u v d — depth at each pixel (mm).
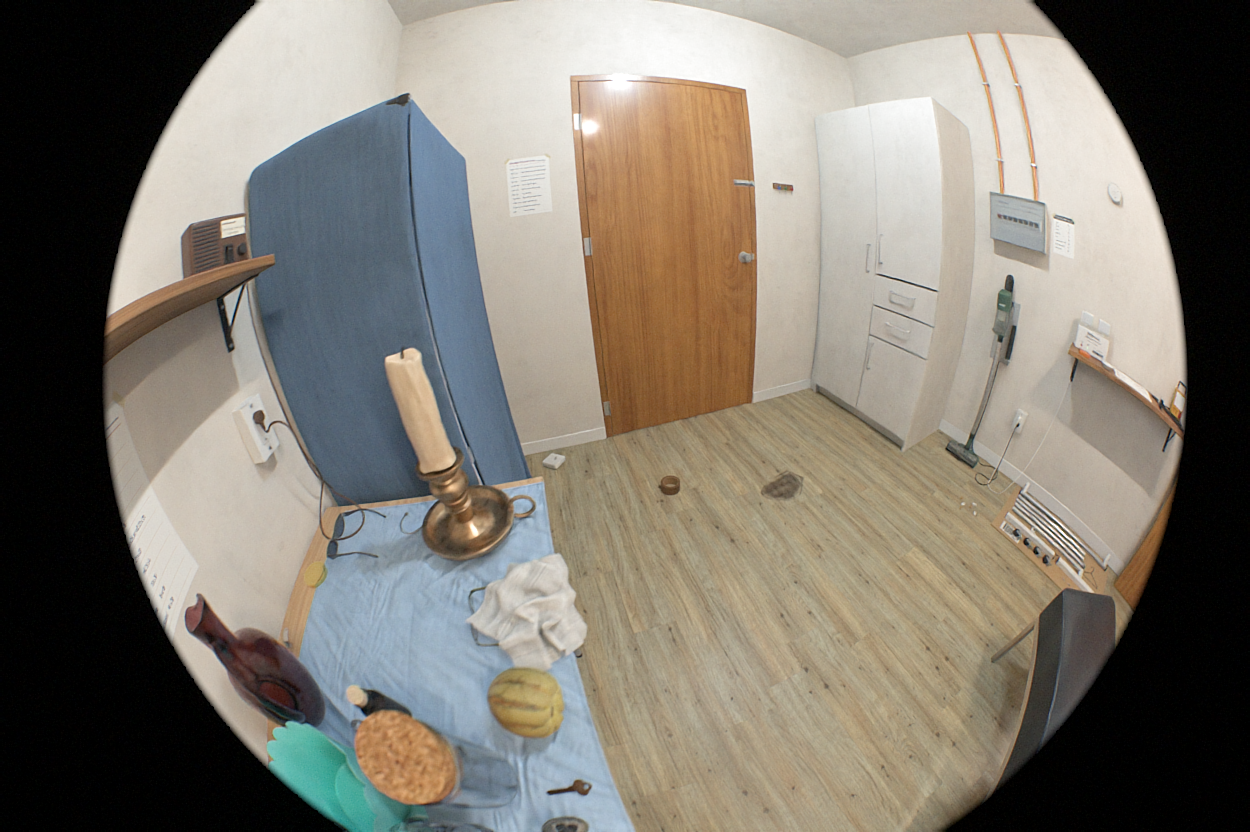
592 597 1150
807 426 2072
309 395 532
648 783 477
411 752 102
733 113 1582
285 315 453
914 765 267
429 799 64
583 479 1805
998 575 761
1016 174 811
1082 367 688
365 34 518
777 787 398
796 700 676
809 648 844
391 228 490
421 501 632
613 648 947
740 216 1855
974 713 306
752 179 1781
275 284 418
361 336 540
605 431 2135
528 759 206
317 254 445
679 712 710
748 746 562
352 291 502
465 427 731
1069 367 782
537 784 173
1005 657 417
